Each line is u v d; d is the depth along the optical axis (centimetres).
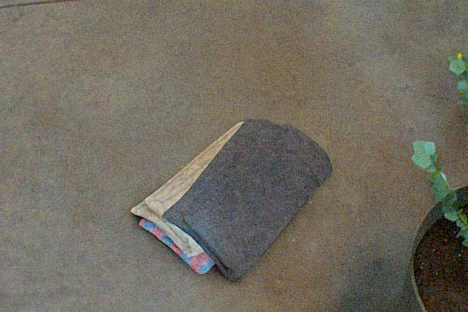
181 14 138.5
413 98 124.0
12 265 105.4
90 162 117.1
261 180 108.1
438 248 80.3
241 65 129.6
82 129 121.5
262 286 102.8
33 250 107.0
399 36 133.6
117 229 109.2
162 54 131.9
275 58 130.5
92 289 102.9
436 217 82.0
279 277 103.6
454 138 118.4
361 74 127.7
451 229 81.7
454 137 118.5
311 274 103.7
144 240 107.9
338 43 132.6
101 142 119.6
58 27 137.5
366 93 124.9
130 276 104.2
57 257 106.3
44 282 103.7
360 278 103.1
